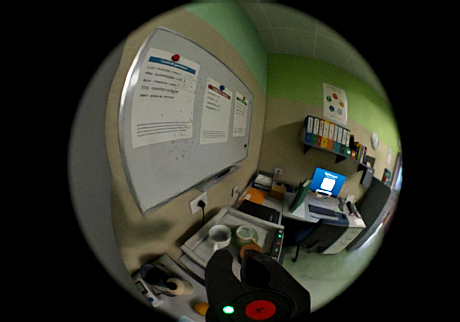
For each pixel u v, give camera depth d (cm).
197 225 47.6
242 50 37.8
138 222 17.1
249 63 52.0
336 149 68.9
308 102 90.9
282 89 102.4
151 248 19.4
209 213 57.3
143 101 13.4
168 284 6.5
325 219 47.5
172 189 29.2
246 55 44.2
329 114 79.0
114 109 7.3
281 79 96.8
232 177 76.4
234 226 45.6
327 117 81.9
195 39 12.9
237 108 54.8
